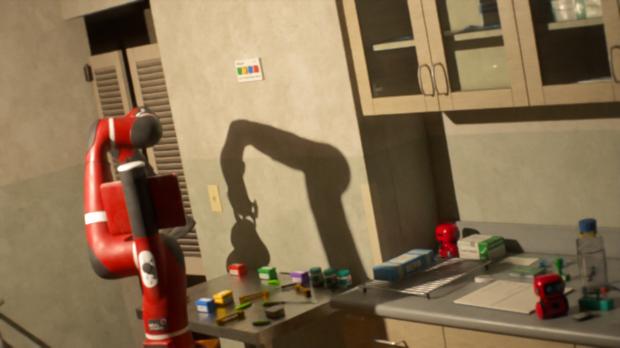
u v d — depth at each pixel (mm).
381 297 3240
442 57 3085
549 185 3312
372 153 3498
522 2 2808
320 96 3558
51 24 4790
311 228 3777
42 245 4766
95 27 5550
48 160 4787
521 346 2777
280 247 3950
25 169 4707
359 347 3312
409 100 3235
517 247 3455
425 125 3670
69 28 4855
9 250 4652
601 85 2679
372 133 3498
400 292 3255
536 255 3372
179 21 4090
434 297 3132
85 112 4918
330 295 3516
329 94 3520
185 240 4566
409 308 3070
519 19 2831
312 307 3412
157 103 4484
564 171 3252
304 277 3734
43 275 4768
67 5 4761
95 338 4952
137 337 5112
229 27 3851
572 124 3183
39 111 4754
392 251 3563
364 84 3371
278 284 3780
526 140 3340
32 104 4729
